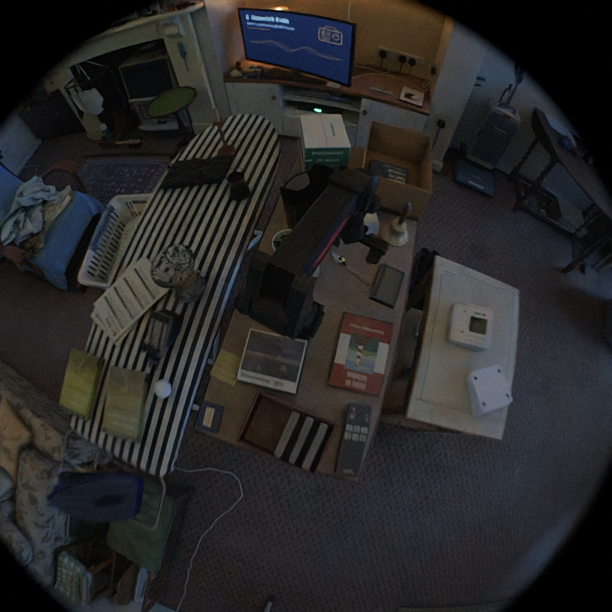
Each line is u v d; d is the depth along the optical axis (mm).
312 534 1315
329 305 839
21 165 2181
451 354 787
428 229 1685
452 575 1173
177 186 886
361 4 995
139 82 1448
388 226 865
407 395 855
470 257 1629
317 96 1504
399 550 1256
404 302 831
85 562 1142
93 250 1529
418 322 1164
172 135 2011
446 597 1131
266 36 1170
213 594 1231
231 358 816
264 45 1245
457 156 1773
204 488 1398
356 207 513
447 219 1699
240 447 760
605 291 1518
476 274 842
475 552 1198
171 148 1966
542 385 1408
